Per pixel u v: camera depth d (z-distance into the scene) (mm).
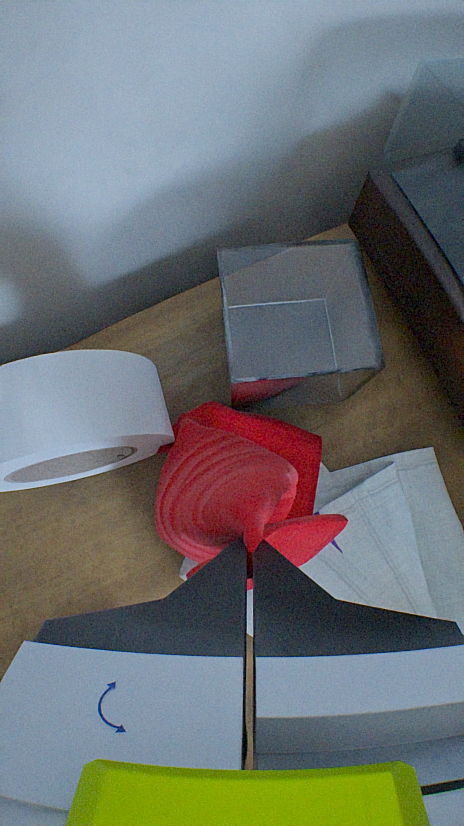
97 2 126
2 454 164
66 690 55
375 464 272
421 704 51
